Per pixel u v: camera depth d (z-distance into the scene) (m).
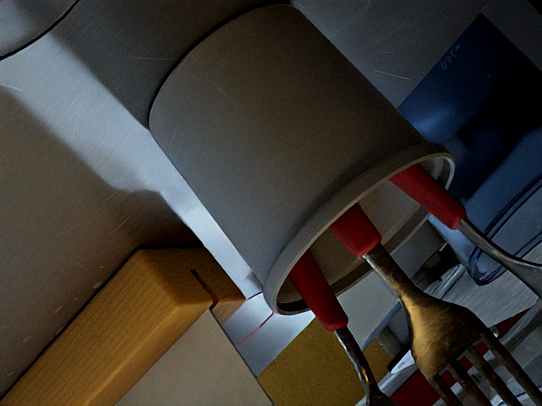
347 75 0.550
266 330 1.413
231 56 0.550
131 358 0.668
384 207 0.589
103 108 0.552
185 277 0.676
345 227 0.516
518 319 2.593
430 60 0.717
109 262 0.663
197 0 0.534
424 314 0.489
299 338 2.861
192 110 0.553
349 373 2.794
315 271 0.570
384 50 0.673
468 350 0.473
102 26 0.508
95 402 0.683
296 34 0.557
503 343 2.610
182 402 0.678
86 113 0.547
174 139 0.564
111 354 0.672
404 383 2.724
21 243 0.595
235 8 0.556
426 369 0.477
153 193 0.636
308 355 2.848
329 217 0.513
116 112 0.561
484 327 0.474
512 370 0.464
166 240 0.683
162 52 0.548
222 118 0.545
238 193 0.540
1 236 0.580
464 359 2.653
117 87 0.547
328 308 0.562
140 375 0.692
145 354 0.674
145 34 0.530
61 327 0.686
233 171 0.541
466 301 2.043
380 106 0.543
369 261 0.510
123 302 0.670
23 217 0.579
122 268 0.672
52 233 0.605
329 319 0.560
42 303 0.652
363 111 0.536
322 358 2.830
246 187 0.537
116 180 0.604
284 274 0.526
